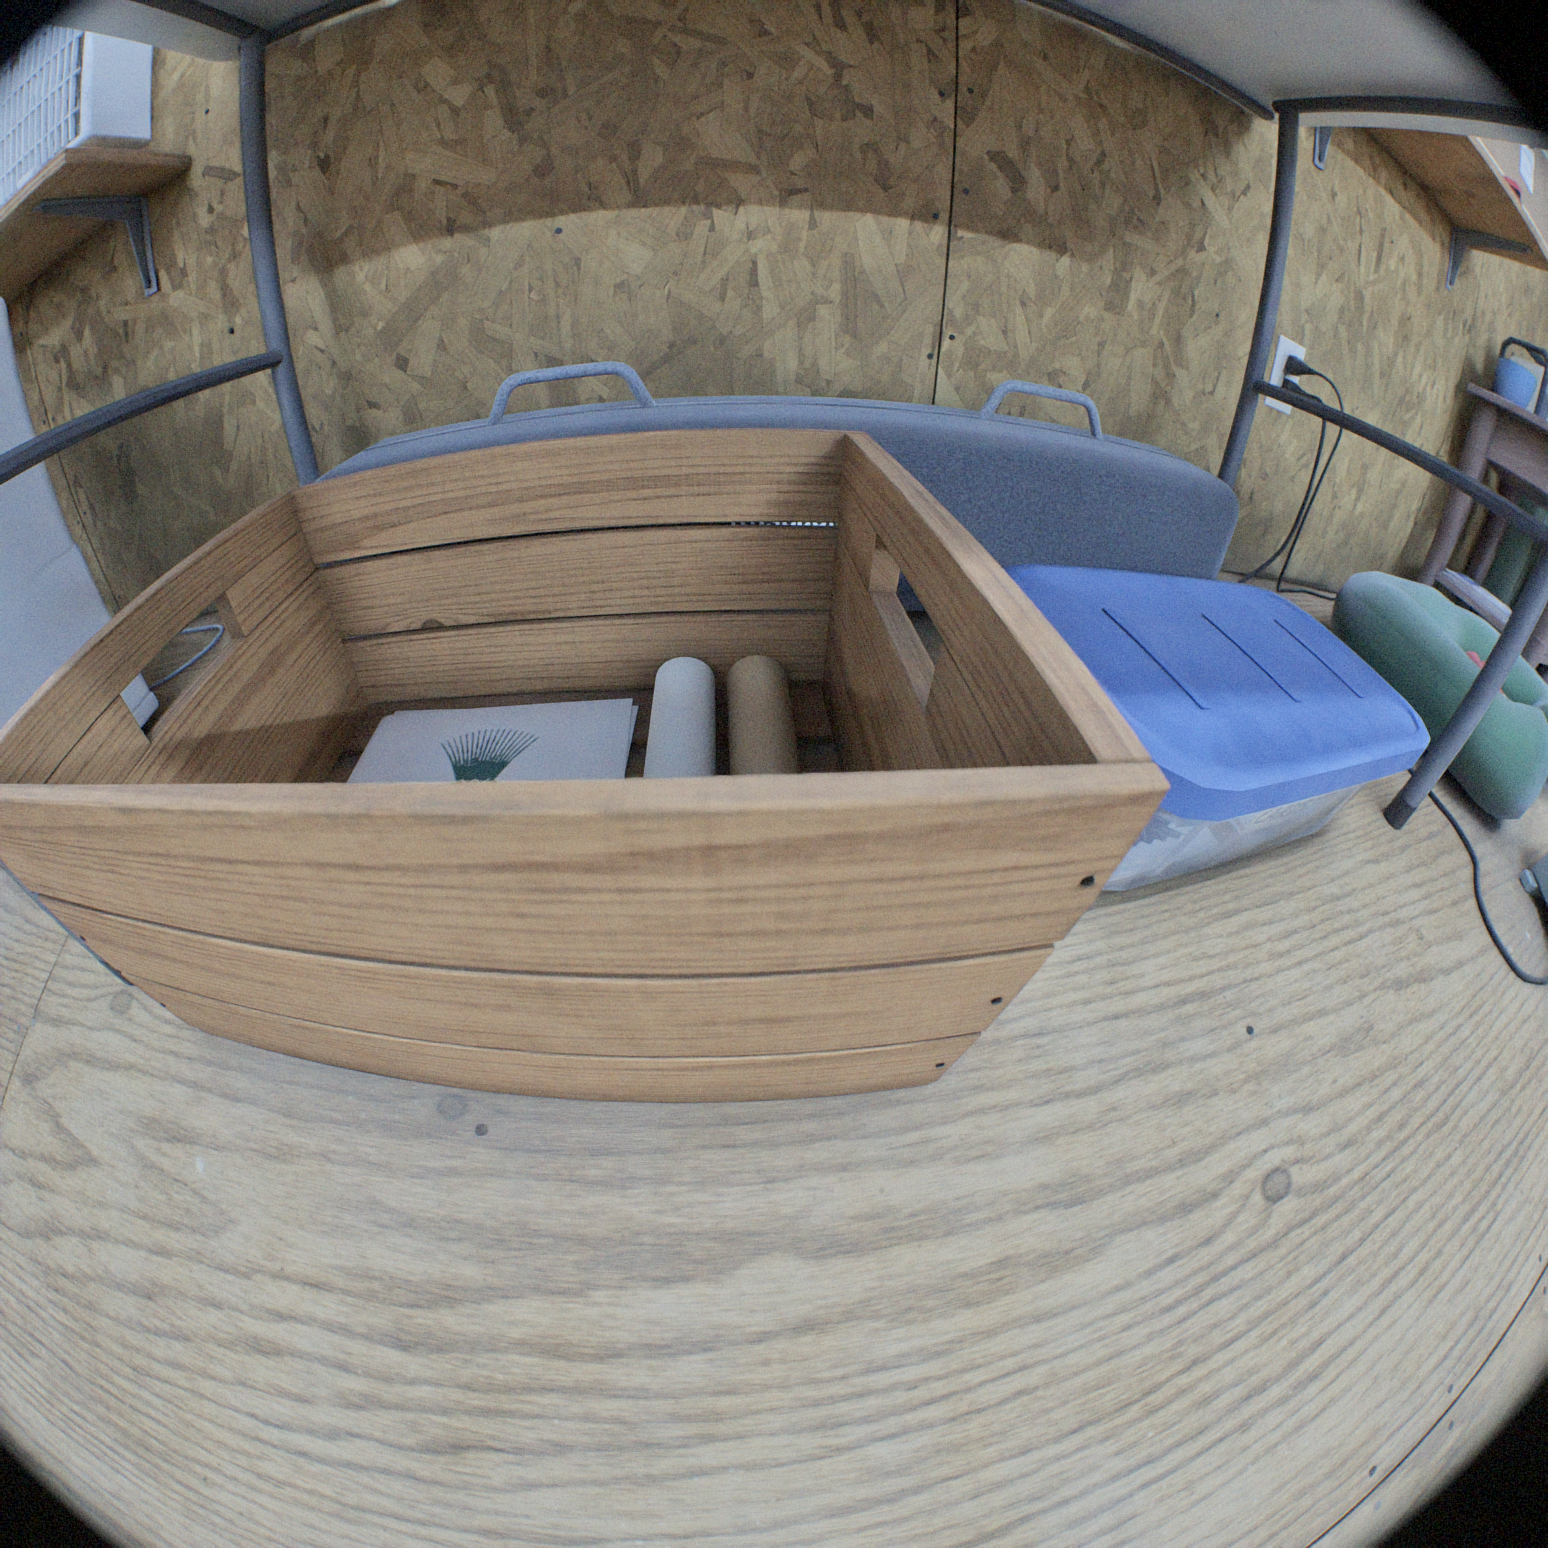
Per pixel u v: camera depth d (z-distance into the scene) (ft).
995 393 1.448
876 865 0.352
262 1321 0.390
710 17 0.838
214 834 0.316
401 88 0.837
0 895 0.802
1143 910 0.977
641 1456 0.364
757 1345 0.494
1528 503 1.455
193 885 0.363
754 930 0.397
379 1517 0.206
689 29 0.868
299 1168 0.595
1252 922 0.925
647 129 1.129
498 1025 0.524
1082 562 1.555
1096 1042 0.792
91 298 0.879
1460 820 1.070
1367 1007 0.721
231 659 0.858
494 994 0.470
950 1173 0.664
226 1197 0.519
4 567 0.673
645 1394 0.435
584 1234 0.601
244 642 0.893
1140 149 1.069
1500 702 0.932
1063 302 1.571
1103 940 0.936
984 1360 0.450
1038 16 0.738
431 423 1.729
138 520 1.617
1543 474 0.958
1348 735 0.766
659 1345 0.490
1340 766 0.696
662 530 1.153
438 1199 0.610
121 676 0.582
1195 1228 0.526
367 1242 0.537
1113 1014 0.825
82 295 0.845
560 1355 0.466
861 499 0.937
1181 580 1.200
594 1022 0.511
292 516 1.000
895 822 0.325
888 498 0.782
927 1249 0.584
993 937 0.431
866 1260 0.580
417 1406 0.366
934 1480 0.322
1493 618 1.610
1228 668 0.919
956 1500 0.291
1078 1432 0.335
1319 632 1.099
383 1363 0.403
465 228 1.272
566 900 0.365
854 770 1.097
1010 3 0.718
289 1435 0.262
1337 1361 0.251
